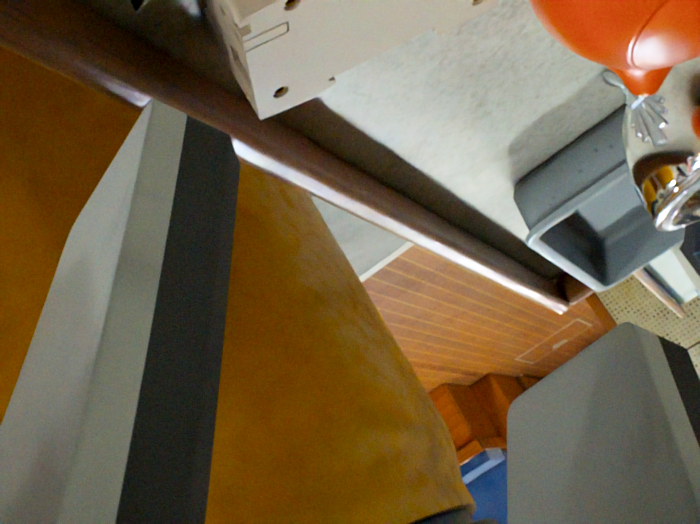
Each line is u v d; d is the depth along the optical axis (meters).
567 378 0.107
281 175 0.353
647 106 0.423
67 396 0.063
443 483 1.297
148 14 0.286
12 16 0.227
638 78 0.353
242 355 1.162
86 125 1.266
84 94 1.293
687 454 0.090
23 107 1.250
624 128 0.442
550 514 0.101
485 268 0.578
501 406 5.855
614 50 0.326
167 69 0.290
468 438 5.411
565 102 0.495
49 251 1.158
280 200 1.404
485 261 0.572
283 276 1.281
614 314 2.982
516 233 0.638
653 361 0.098
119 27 0.277
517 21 0.400
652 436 0.093
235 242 1.266
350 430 1.179
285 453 1.112
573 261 0.639
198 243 0.073
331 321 1.290
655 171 0.419
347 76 0.369
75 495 0.054
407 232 0.464
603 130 0.535
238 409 1.119
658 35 0.315
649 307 2.945
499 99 0.453
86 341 0.065
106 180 0.087
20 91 1.262
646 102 0.424
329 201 0.393
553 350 6.338
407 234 0.466
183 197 0.075
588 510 0.096
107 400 0.059
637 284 2.969
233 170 0.083
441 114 0.436
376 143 0.428
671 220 0.433
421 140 0.448
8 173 1.199
